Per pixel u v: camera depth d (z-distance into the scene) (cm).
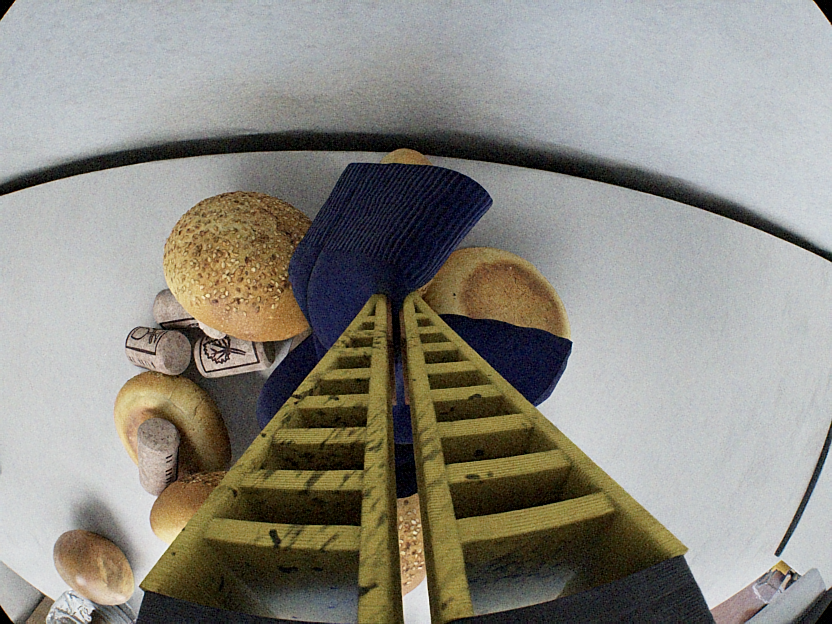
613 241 19.5
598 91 11.7
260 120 17.2
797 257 21.4
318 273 11.6
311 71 12.2
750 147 11.6
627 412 21.1
